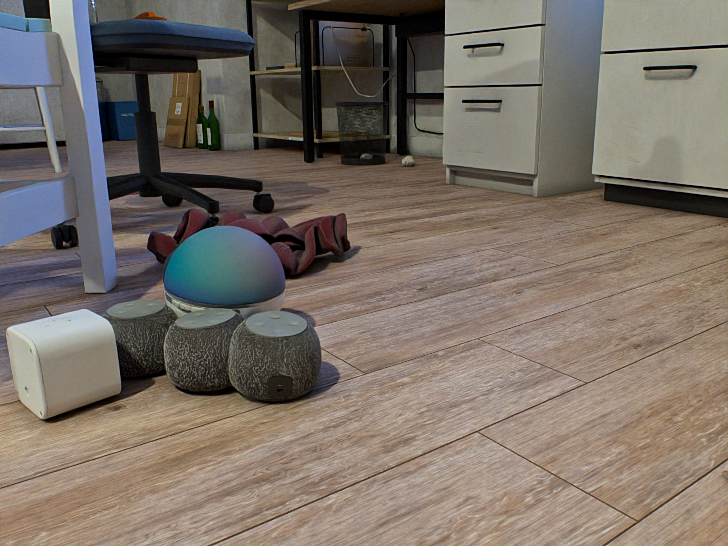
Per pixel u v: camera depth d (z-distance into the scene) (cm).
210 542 48.0
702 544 47.0
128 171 291.4
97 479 56.1
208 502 52.8
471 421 65.5
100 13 504.1
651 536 48.0
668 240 144.0
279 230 130.4
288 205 195.3
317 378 72.2
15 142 432.0
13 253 139.2
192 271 78.6
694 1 160.4
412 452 60.0
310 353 69.8
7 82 85.7
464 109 221.0
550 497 53.0
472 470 57.0
